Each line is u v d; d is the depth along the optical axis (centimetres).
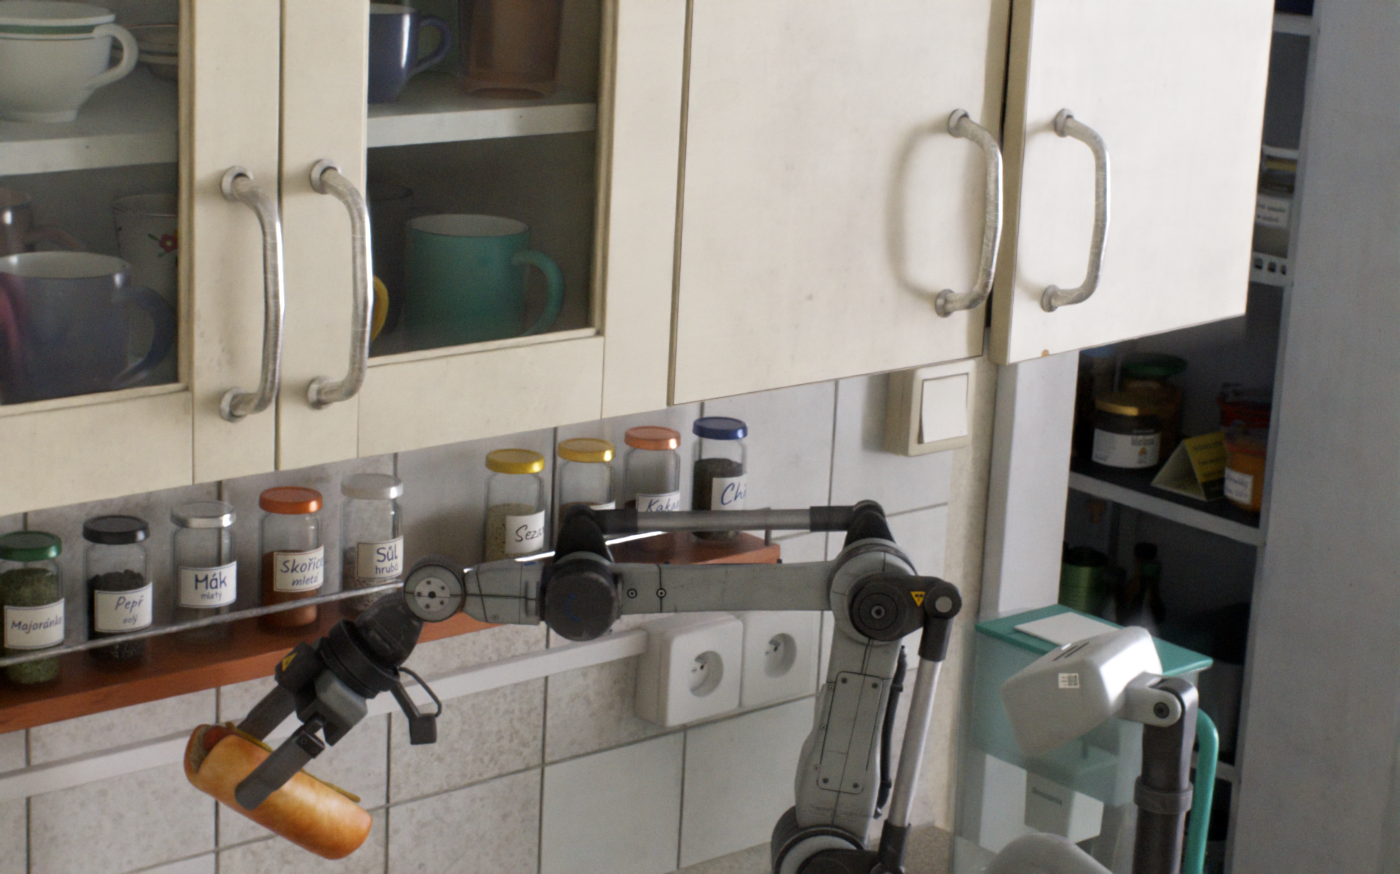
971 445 256.7
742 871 246.7
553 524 224.4
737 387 188.0
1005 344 202.6
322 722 190.0
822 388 241.1
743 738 244.3
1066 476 264.5
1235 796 349.2
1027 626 238.4
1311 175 321.6
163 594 201.2
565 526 194.8
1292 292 325.8
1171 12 207.8
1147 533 394.0
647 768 237.3
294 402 164.5
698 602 193.5
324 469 208.1
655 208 179.7
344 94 162.0
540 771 229.3
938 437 247.1
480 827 226.3
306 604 200.5
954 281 199.9
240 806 192.2
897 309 196.6
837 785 193.8
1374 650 323.7
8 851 197.4
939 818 265.6
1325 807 332.0
